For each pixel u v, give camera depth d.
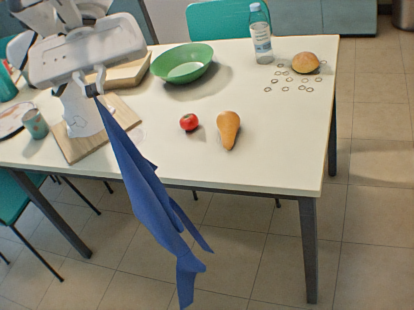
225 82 1.246
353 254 1.458
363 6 2.409
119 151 0.613
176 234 0.782
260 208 1.760
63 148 1.191
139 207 0.701
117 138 0.608
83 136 1.204
